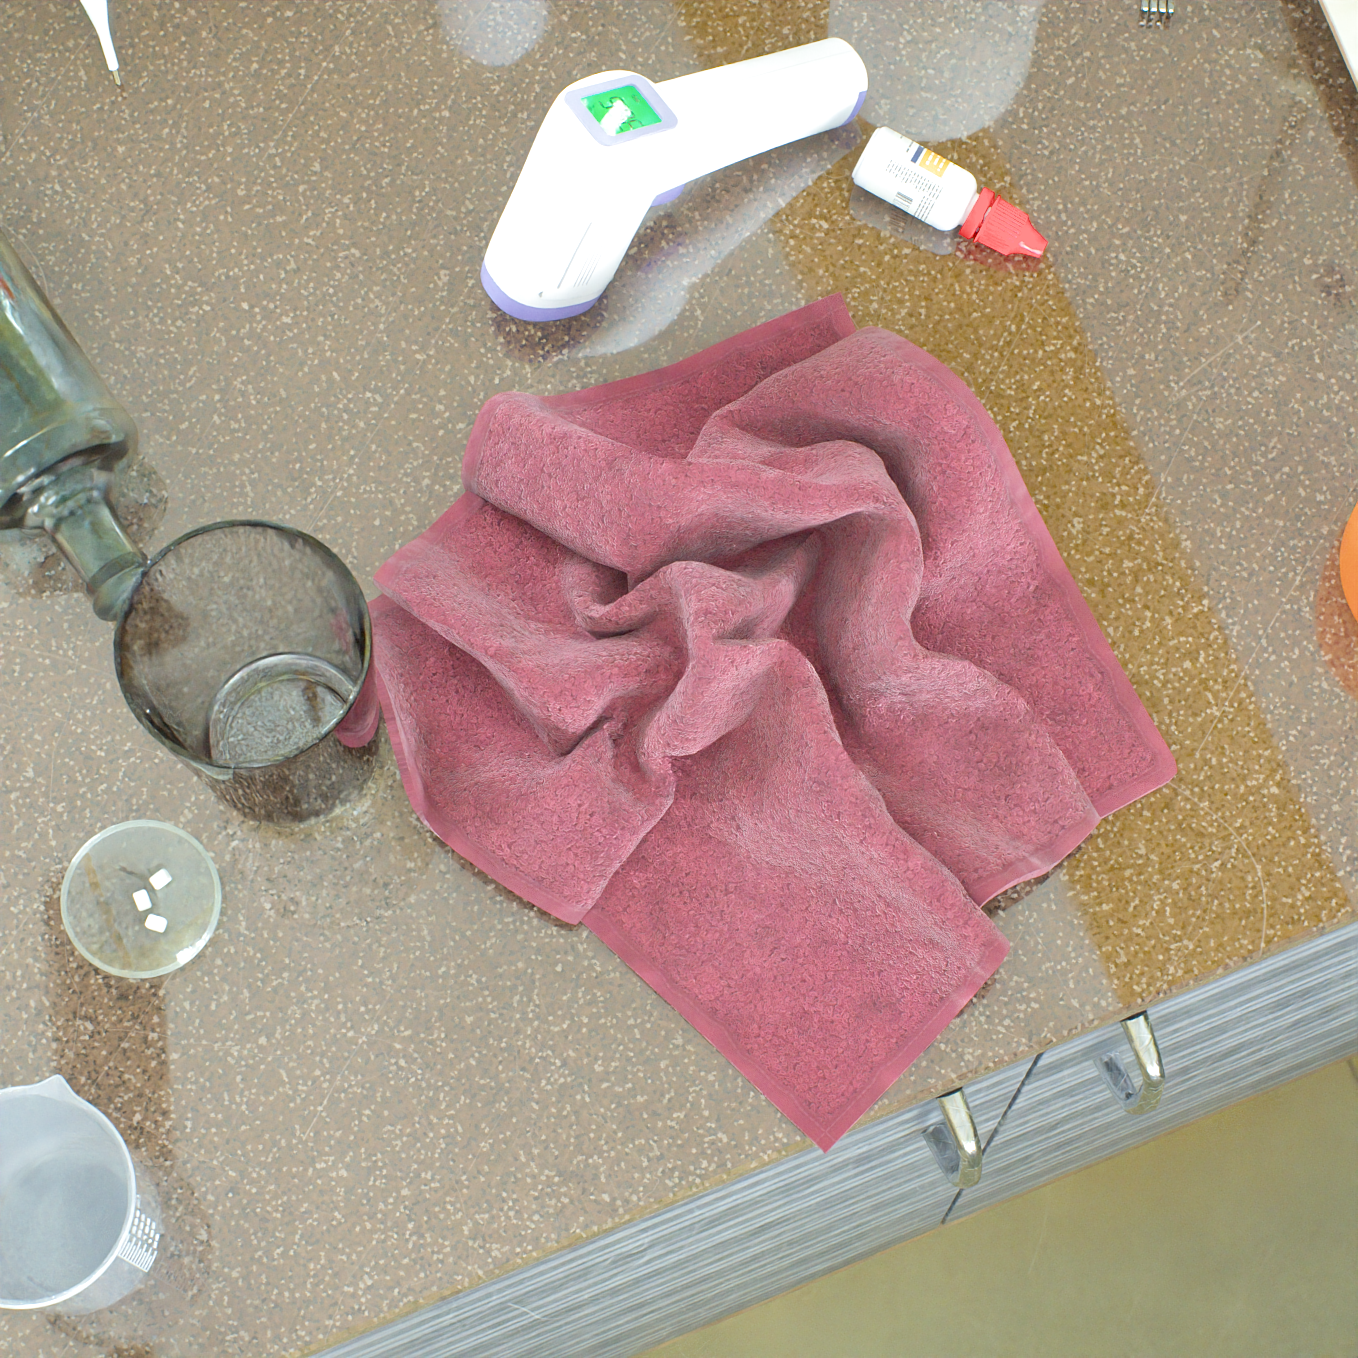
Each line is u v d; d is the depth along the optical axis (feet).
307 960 4.382
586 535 4.390
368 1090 4.341
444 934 4.389
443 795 4.385
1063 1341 7.167
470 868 4.410
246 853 4.416
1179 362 4.571
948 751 4.399
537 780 4.352
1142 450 4.541
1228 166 4.639
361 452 4.548
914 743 4.404
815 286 4.601
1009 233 4.557
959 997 4.320
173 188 4.641
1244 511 4.520
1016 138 4.651
